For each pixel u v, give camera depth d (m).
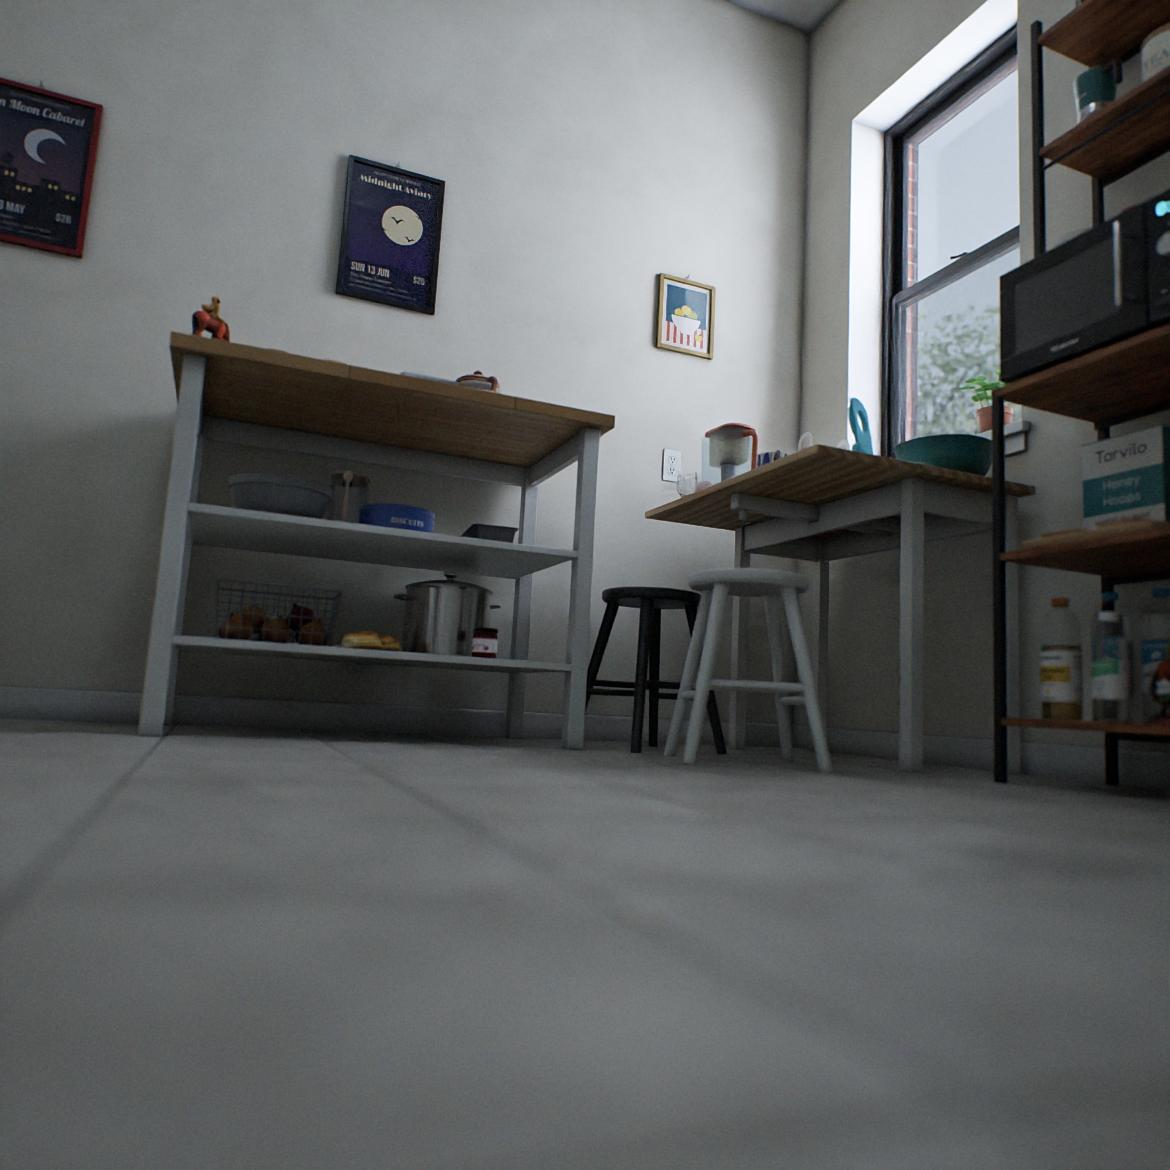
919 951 0.475
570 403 3.030
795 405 3.402
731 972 0.423
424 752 1.864
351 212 2.793
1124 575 2.042
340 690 2.637
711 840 0.836
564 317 3.055
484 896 0.550
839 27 3.429
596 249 3.132
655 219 3.241
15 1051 0.288
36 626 2.351
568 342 3.051
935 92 3.108
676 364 3.212
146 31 2.615
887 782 1.726
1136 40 2.146
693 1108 0.274
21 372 2.398
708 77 3.401
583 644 2.319
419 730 2.708
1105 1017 0.382
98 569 2.421
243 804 0.908
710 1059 0.313
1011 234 2.742
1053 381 1.897
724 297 3.325
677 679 3.081
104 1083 0.269
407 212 2.865
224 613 2.534
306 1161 0.231
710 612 2.046
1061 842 0.962
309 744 1.918
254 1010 0.336
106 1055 0.289
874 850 0.829
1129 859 0.861
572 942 0.455
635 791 1.279
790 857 0.762
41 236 2.445
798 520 2.647
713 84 3.407
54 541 2.387
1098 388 1.922
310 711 2.591
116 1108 0.254
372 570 2.710
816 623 3.014
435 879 0.592
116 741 1.694
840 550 2.952
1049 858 0.839
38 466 2.391
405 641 2.385
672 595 2.434
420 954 0.420
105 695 2.390
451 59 2.989
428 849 0.704
